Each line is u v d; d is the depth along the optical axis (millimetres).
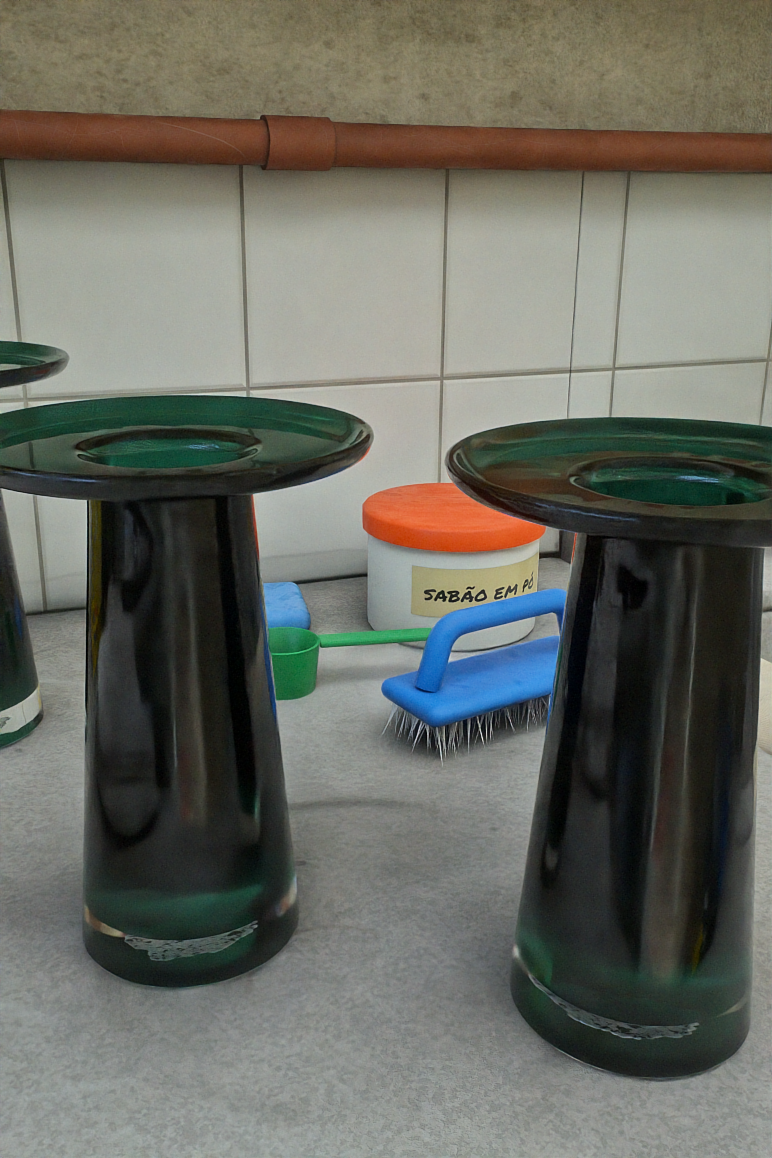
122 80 710
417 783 562
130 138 677
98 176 715
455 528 694
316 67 750
